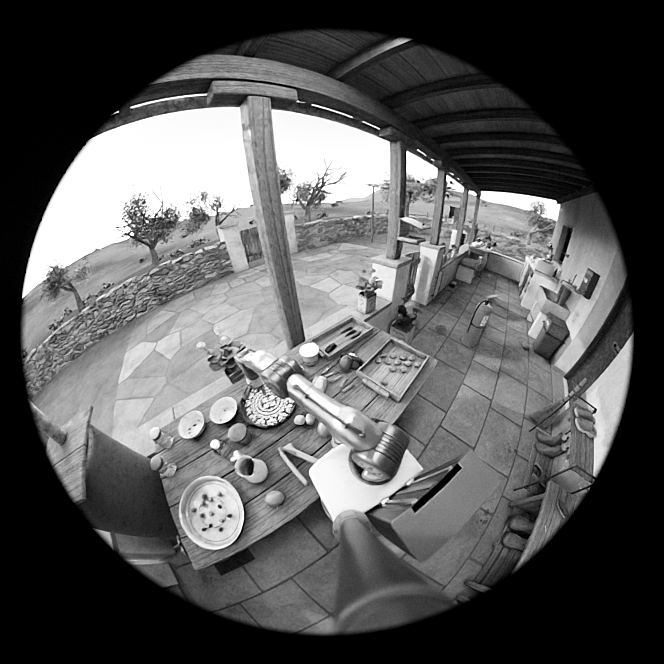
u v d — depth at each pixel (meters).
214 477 0.541
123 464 0.373
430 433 1.321
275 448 0.683
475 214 4.006
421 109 0.779
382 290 1.917
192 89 0.231
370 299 1.650
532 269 2.405
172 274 3.951
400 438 0.330
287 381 0.400
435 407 1.507
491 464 0.966
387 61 0.313
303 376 0.439
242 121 0.475
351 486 0.368
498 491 0.771
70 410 1.216
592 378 0.762
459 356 1.965
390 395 0.835
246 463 0.587
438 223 2.151
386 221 8.976
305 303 3.227
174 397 1.730
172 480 0.511
